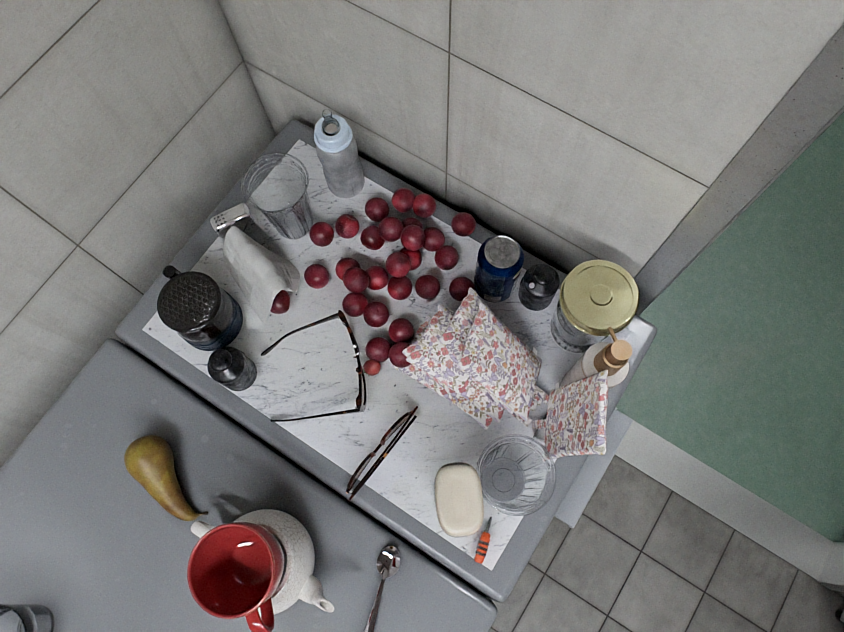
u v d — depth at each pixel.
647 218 0.716
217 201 1.124
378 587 0.779
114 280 0.991
